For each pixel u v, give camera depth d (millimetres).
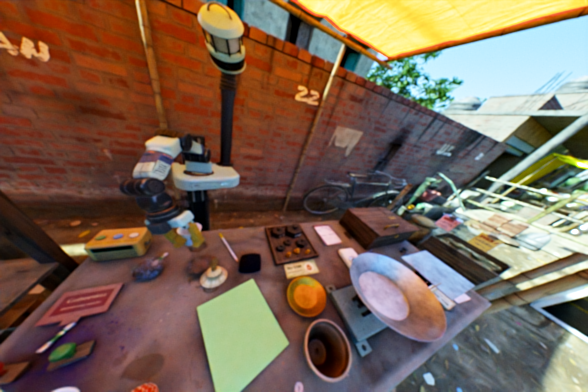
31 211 1280
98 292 411
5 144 993
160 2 836
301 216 2237
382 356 419
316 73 1289
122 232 517
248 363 352
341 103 1525
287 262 630
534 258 2498
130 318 387
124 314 392
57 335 332
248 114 1328
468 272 1533
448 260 1674
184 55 990
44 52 821
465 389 882
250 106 1292
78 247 1179
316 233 861
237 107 1267
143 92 1038
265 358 365
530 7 636
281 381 343
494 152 3313
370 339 450
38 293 890
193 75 1062
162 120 1112
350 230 909
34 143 1032
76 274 450
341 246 803
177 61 996
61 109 973
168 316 406
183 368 332
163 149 348
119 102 1032
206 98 1167
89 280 443
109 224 1431
